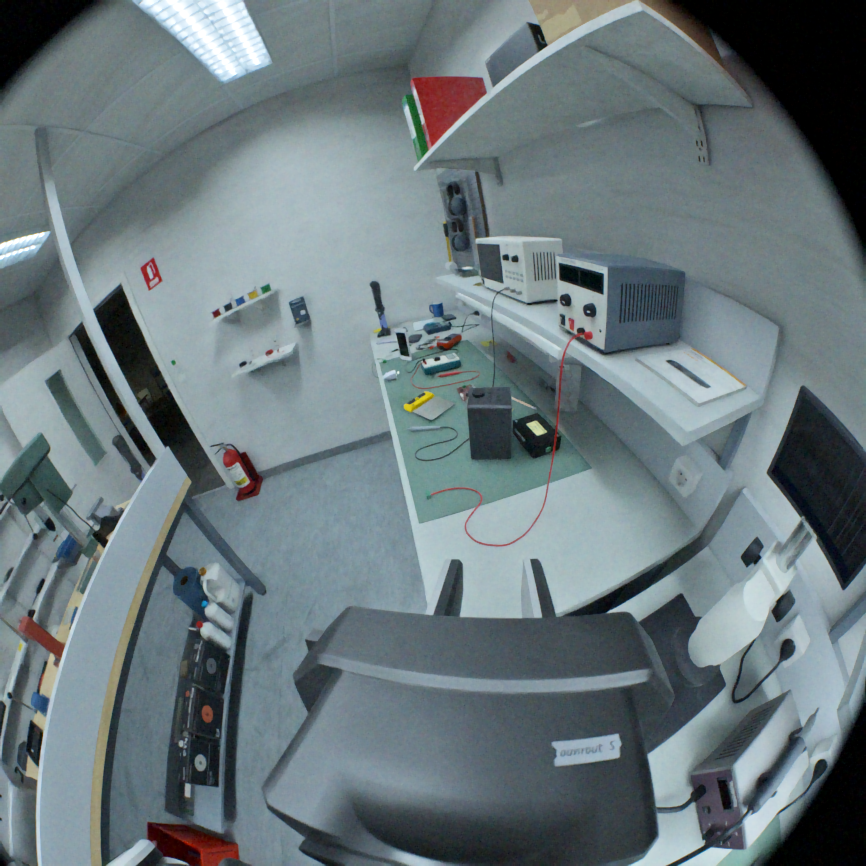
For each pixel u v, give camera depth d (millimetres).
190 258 1502
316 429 2478
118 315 4791
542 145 533
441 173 1290
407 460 896
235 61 449
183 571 1466
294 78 796
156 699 1267
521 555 583
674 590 395
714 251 230
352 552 1847
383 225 1605
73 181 527
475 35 346
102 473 1909
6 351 919
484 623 77
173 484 1123
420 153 820
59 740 253
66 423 1529
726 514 367
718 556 374
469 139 567
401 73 903
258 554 2020
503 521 657
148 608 1841
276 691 1282
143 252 1362
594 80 146
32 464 485
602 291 341
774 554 144
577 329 431
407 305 1959
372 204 1510
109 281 1387
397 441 981
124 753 947
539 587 105
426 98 571
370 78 922
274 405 2296
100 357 759
